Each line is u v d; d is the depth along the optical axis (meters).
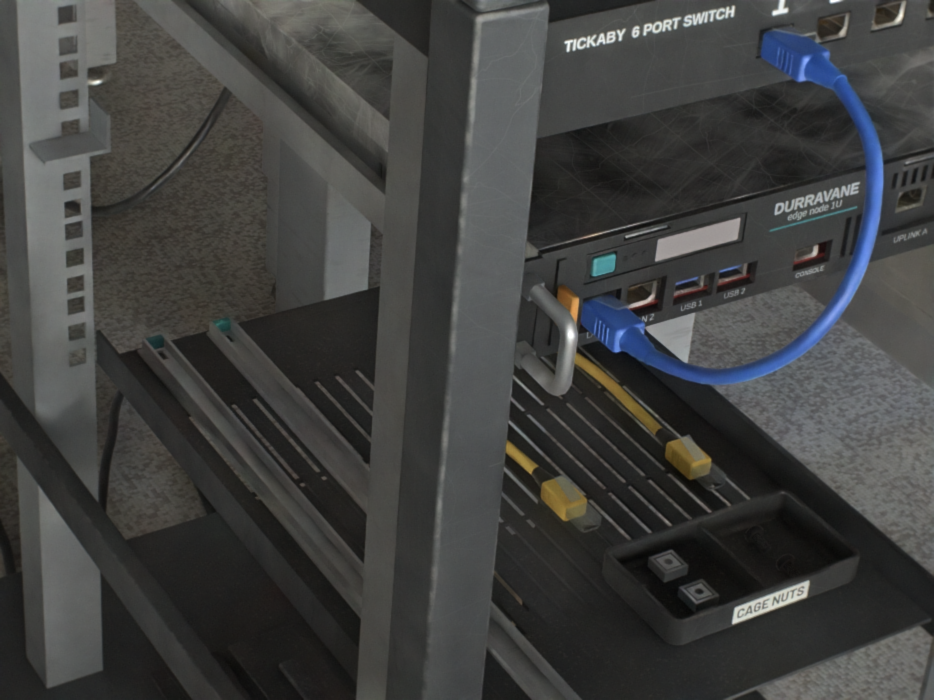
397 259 0.765
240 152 2.056
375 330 1.205
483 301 0.669
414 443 0.708
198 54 0.958
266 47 0.918
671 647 1.004
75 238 1.117
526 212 0.659
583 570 1.046
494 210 0.652
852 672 1.511
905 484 1.696
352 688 1.282
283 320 1.207
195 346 1.180
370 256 1.919
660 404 1.165
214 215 1.958
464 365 0.678
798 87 0.891
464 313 0.667
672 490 1.103
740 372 0.741
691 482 1.110
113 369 1.145
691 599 1.016
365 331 1.203
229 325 1.190
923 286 1.381
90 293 1.139
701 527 1.057
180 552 1.373
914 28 0.812
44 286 1.122
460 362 0.677
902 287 1.393
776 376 1.807
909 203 0.871
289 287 1.765
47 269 1.118
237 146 2.066
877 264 1.409
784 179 0.826
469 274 0.660
